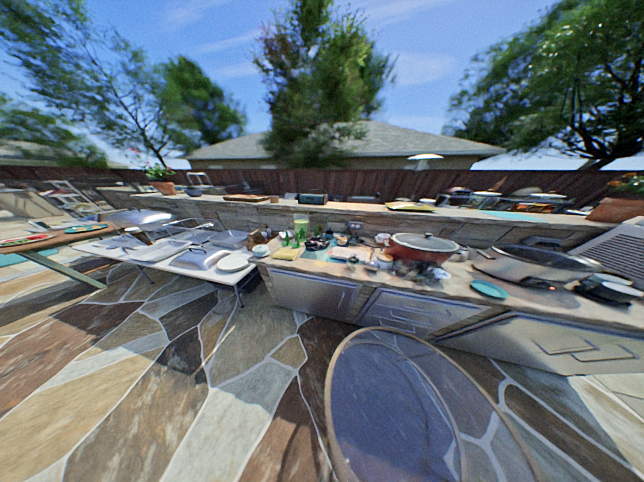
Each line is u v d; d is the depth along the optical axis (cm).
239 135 1601.5
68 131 1394.6
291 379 89.2
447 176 449.9
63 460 62.9
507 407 79.5
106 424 72.0
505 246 72.7
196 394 82.3
